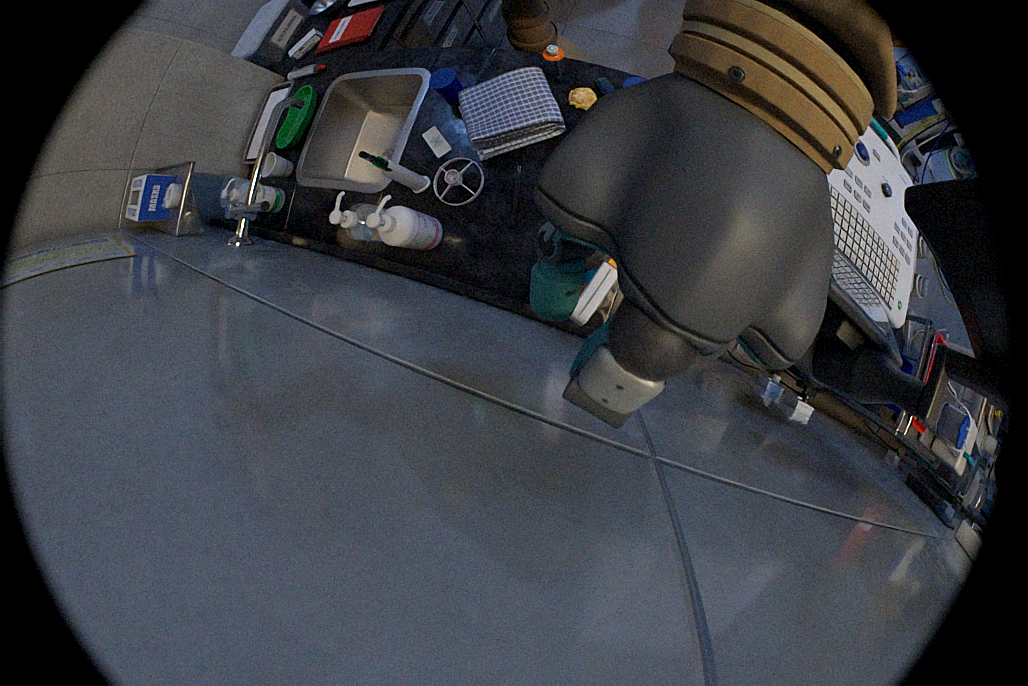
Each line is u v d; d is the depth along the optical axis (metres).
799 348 0.065
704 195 0.052
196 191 0.548
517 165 0.561
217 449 0.081
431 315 0.348
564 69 0.484
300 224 0.690
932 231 0.070
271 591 0.051
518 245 0.598
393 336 0.248
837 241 0.364
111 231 0.290
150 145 0.315
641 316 0.071
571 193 0.077
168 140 0.364
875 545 0.109
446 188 0.577
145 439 0.062
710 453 0.216
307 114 0.589
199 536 0.051
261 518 0.068
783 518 0.143
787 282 0.060
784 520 0.141
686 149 0.053
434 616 0.064
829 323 0.351
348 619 0.054
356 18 0.516
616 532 0.113
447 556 0.084
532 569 0.088
